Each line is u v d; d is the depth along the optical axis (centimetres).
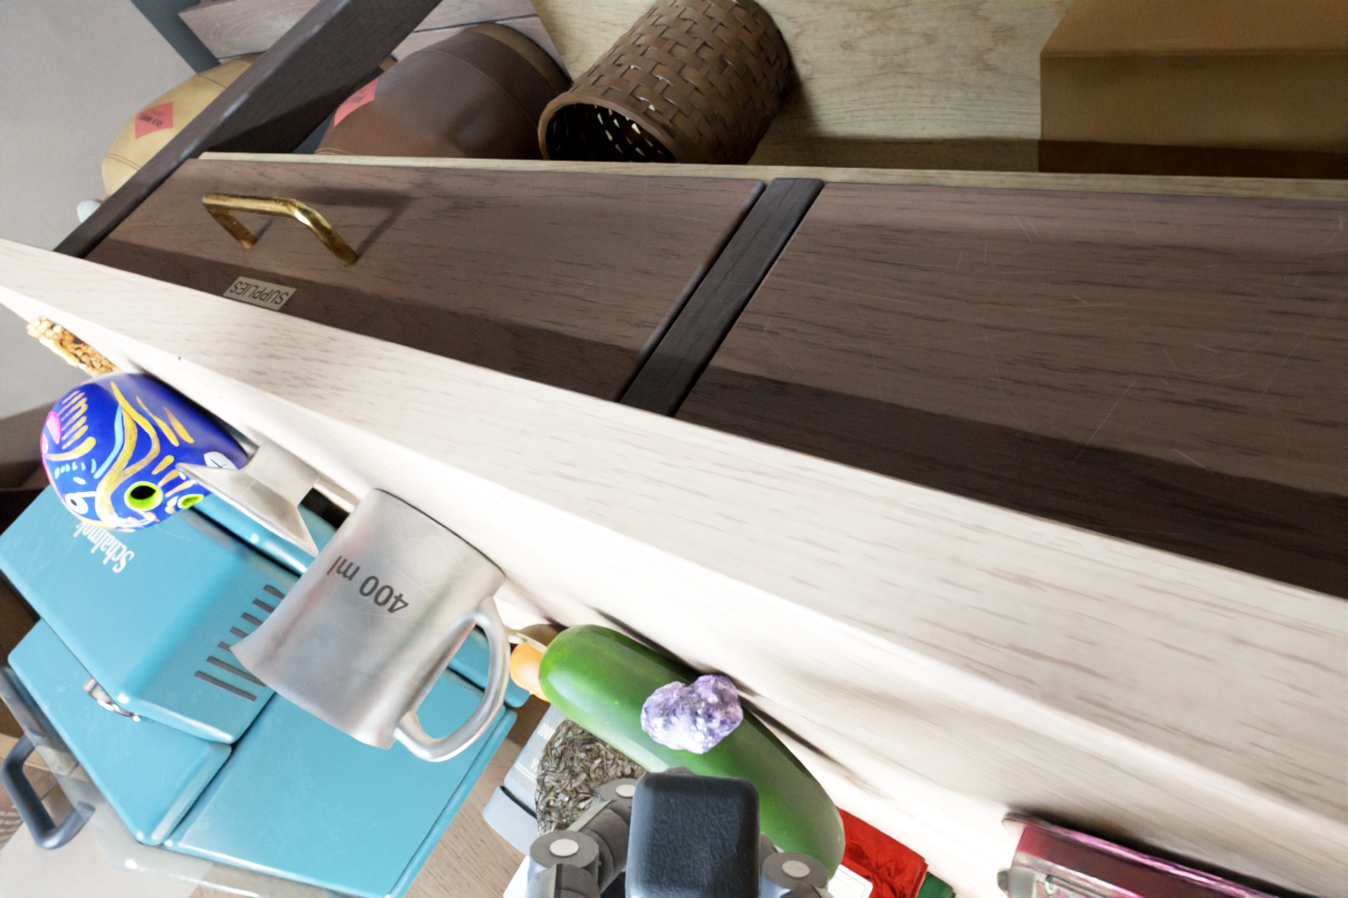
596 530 21.9
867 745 26.8
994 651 15.8
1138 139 59.0
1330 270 21.1
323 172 53.8
